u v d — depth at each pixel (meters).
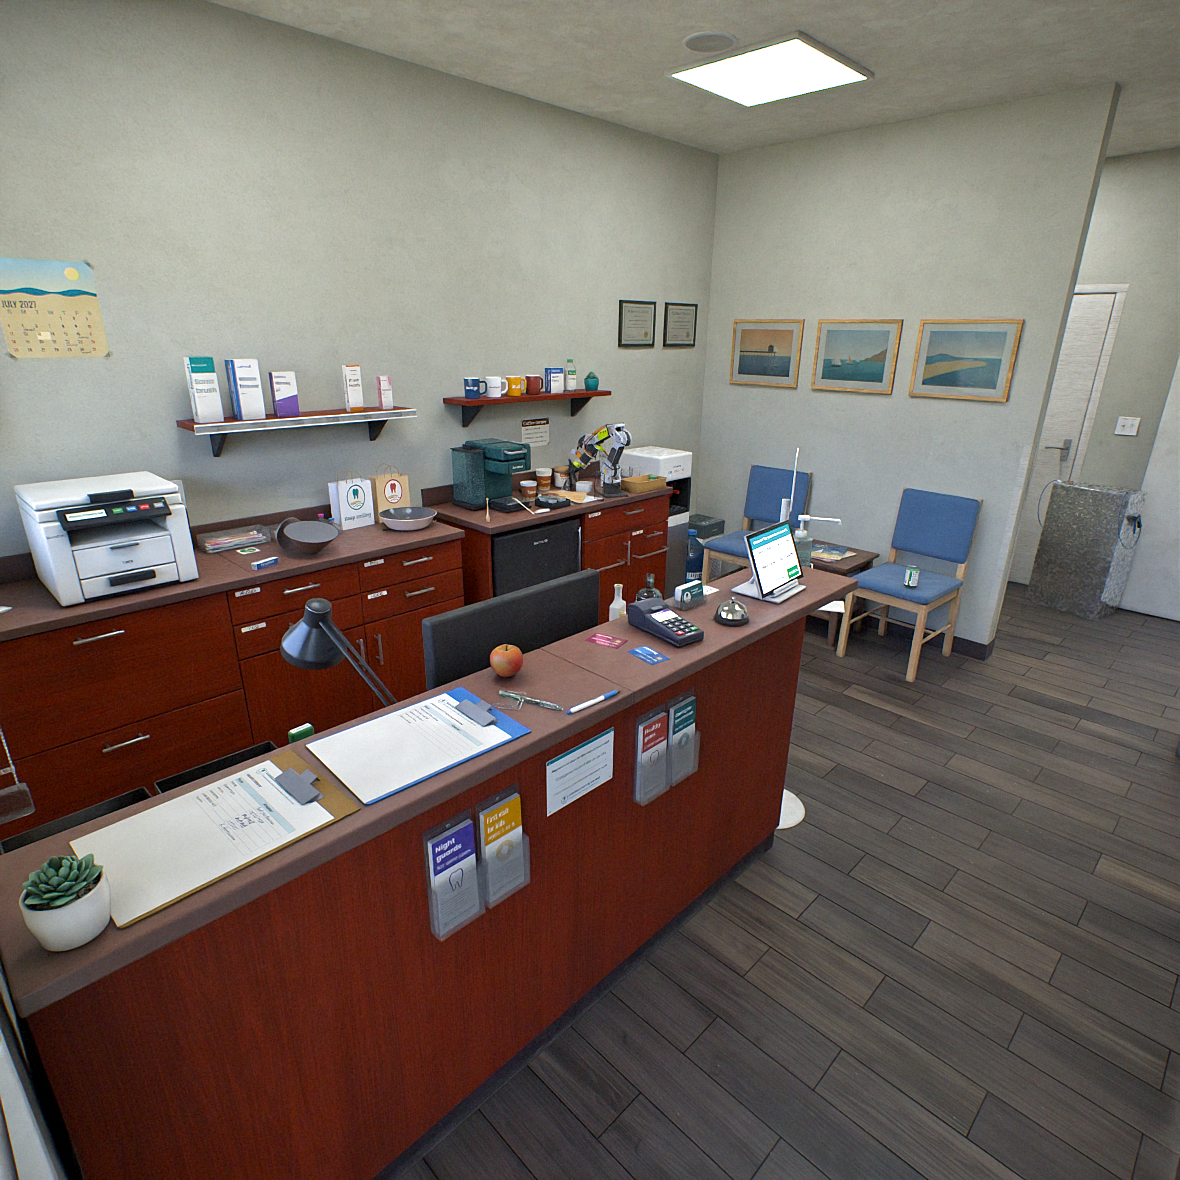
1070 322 4.713
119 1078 1.022
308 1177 1.337
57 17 2.181
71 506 2.206
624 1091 1.730
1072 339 4.728
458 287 3.390
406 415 3.143
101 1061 0.997
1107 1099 1.727
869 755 3.125
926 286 3.792
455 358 3.478
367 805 1.074
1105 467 4.756
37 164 2.234
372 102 2.898
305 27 2.636
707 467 5.073
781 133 3.949
